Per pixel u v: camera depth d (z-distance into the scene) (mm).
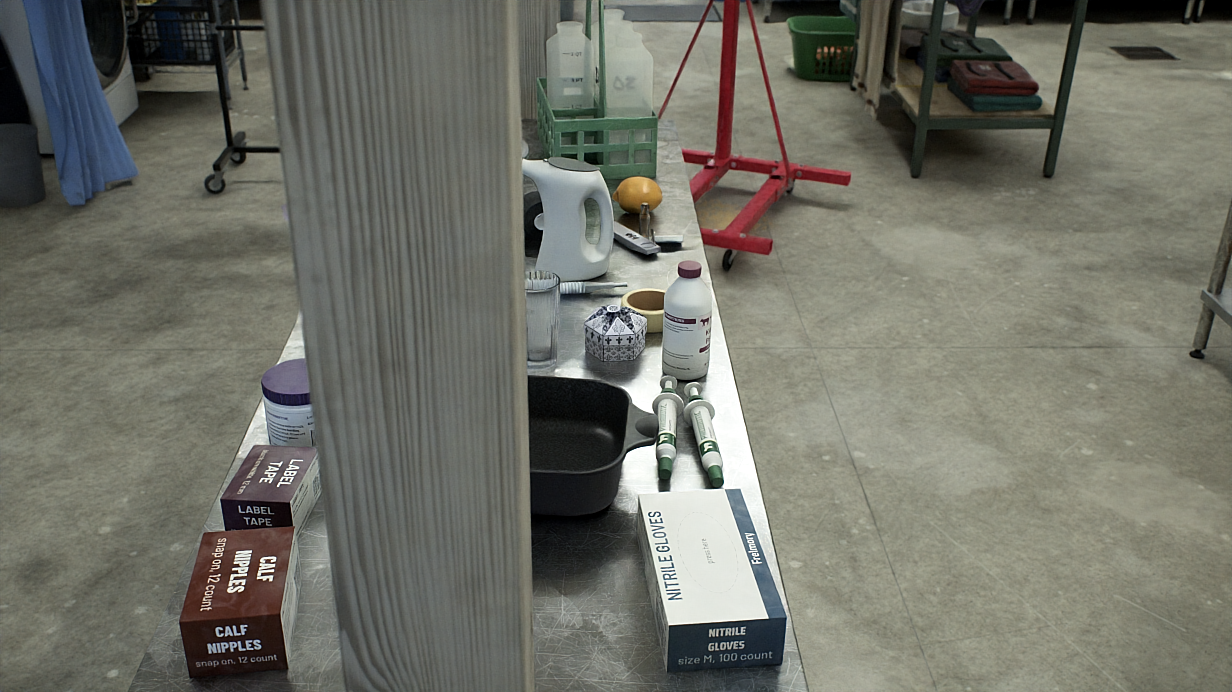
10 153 4676
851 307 4107
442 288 782
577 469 1607
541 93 2707
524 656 931
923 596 2786
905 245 4581
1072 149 5584
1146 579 2854
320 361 804
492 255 772
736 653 1280
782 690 1262
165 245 4488
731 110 4956
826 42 6410
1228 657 2627
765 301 4139
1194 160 5464
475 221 761
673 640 1261
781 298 4162
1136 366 3767
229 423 3404
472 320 793
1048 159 5203
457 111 727
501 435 835
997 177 5247
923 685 2535
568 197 2059
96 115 4898
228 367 3686
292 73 714
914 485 3179
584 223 2110
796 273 4345
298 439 1616
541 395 1683
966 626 2698
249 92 6210
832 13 7950
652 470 1617
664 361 1835
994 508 3094
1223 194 5091
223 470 3199
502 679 938
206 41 5811
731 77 4867
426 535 872
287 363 1657
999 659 2608
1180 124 5926
